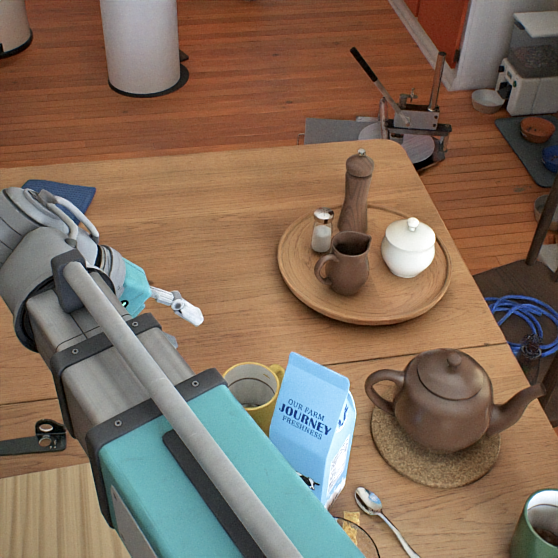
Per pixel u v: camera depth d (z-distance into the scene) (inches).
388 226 52.92
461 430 41.38
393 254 51.96
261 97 129.73
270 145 119.56
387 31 148.60
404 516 41.71
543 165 117.19
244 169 64.17
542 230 72.06
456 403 41.17
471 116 127.32
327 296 51.98
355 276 50.48
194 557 16.68
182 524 17.23
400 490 42.85
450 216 108.19
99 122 122.82
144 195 61.26
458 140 122.08
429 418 41.40
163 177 63.05
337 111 127.24
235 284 54.27
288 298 53.42
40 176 62.67
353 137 119.98
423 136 119.31
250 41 144.06
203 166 64.31
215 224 58.94
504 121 126.24
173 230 58.29
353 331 51.37
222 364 49.00
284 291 53.91
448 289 54.53
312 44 143.89
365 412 46.62
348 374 48.70
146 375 18.82
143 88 127.50
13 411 45.92
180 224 58.82
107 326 20.01
